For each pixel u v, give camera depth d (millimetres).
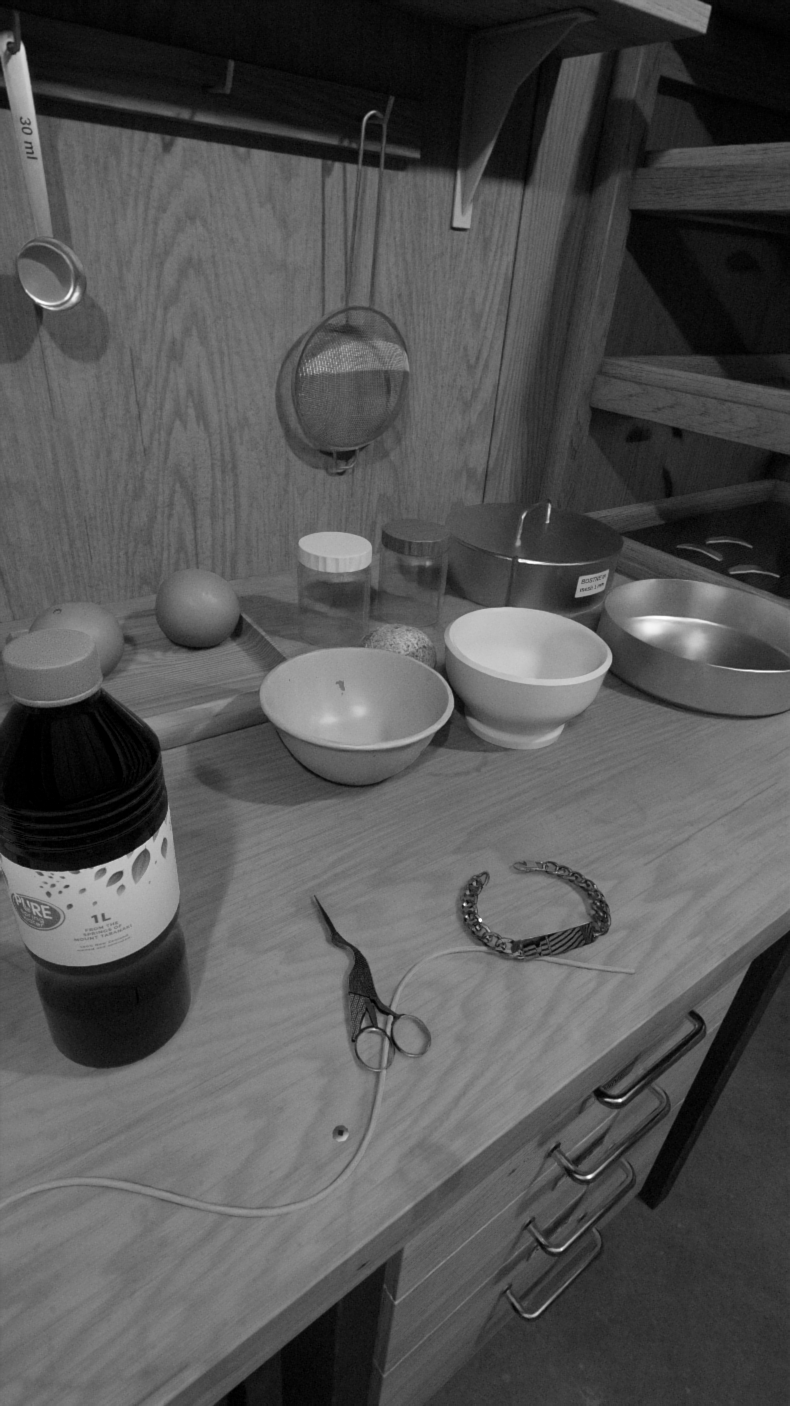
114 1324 257
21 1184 292
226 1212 287
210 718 547
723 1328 997
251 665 642
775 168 728
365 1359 563
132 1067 335
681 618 795
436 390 866
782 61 921
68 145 564
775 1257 1073
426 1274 619
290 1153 308
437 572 882
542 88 770
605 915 428
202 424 722
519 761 560
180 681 611
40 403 631
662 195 823
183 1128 314
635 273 966
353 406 811
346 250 726
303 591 806
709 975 408
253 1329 259
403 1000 375
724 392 841
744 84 902
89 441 668
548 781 541
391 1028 358
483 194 786
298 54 626
